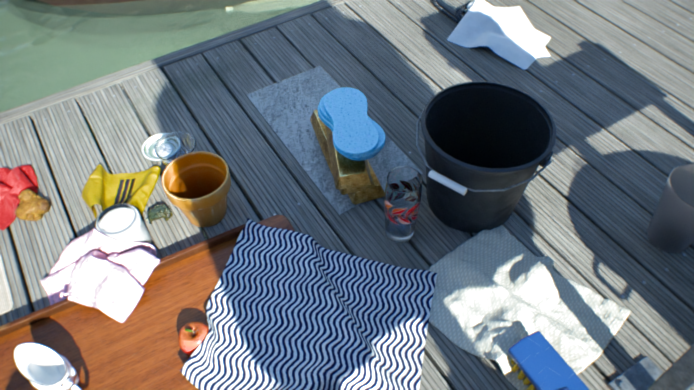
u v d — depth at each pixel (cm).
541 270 114.2
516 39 168.6
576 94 153.6
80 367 103.9
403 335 109.9
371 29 175.4
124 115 152.9
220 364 103.4
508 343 104.6
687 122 145.7
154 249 120.7
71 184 137.3
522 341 101.3
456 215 120.9
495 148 130.3
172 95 157.7
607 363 105.4
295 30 175.9
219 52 169.8
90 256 112.7
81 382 102.1
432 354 107.5
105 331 108.4
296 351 104.7
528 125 120.3
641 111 148.9
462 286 116.0
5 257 124.1
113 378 102.4
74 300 108.7
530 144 120.9
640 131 144.0
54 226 129.3
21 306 116.3
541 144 116.0
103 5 307.9
